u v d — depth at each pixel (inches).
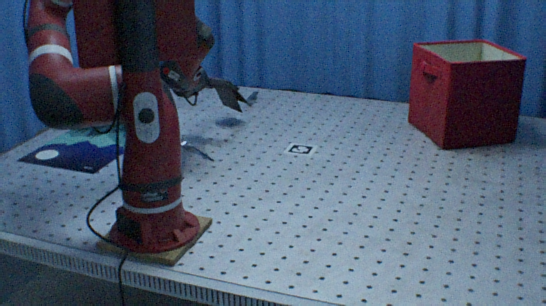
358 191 66.28
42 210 62.93
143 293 81.26
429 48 81.97
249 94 97.87
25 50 79.45
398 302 48.20
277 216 61.43
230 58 101.23
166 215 54.72
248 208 63.03
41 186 67.99
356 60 94.45
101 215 61.80
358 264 53.34
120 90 51.16
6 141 77.47
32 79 53.19
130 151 53.29
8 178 69.96
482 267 52.38
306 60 96.47
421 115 81.42
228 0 97.60
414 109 83.08
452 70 72.35
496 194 65.09
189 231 56.79
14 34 75.99
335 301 48.52
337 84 96.63
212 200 64.71
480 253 54.45
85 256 54.94
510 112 76.37
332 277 51.59
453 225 59.21
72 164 73.49
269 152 76.32
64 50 56.27
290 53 98.17
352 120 86.53
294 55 97.87
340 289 50.00
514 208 62.10
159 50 52.32
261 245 56.44
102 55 50.96
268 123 85.71
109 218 61.22
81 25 49.54
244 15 97.25
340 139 80.03
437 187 66.89
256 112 89.96
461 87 73.39
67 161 74.33
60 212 62.37
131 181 53.47
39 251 56.56
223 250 55.70
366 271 52.32
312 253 55.09
